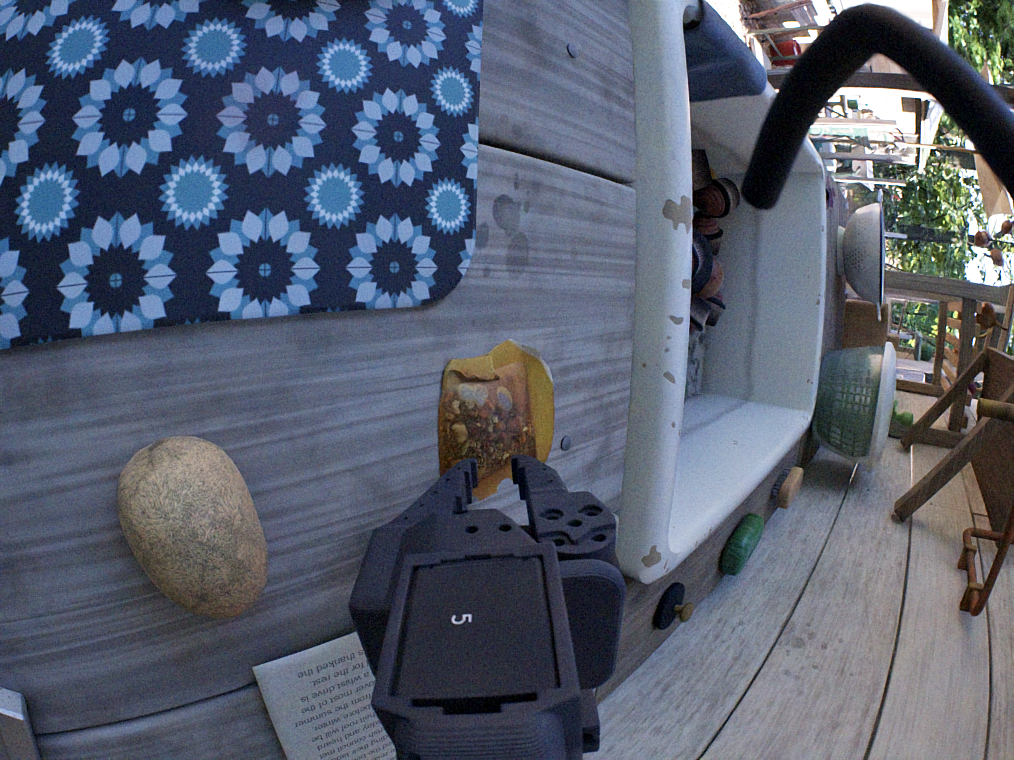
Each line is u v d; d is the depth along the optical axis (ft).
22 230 0.256
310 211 0.478
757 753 0.945
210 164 0.388
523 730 0.177
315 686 0.531
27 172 0.245
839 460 3.135
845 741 0.885
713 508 1.358
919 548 1.805
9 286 0.256
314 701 0.530
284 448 0.505
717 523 1.353
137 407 0.380
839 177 12.936
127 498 0.294
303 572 0.535
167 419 0.405
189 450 0.343
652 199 0.932
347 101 0.479
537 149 0.724
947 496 2.306
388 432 0.604
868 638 1.305
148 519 0.288
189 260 0.394
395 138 0.534
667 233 0.927
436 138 0.575
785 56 9.892
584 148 0.798
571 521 0.395
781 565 1.901
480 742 0.174
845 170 17.021
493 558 0.300
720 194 2.184
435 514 0.417
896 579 1.617
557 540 0.381
